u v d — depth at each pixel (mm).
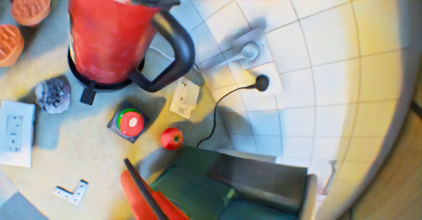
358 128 109
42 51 165
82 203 197
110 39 109
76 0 64
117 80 218
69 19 89
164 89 329
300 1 107
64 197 175
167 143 278
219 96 423
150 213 121
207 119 416
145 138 293
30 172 145
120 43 119
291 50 178
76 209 186
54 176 173
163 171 314
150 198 96
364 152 100
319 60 140
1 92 117
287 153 318
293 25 145
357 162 119
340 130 150
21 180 130
